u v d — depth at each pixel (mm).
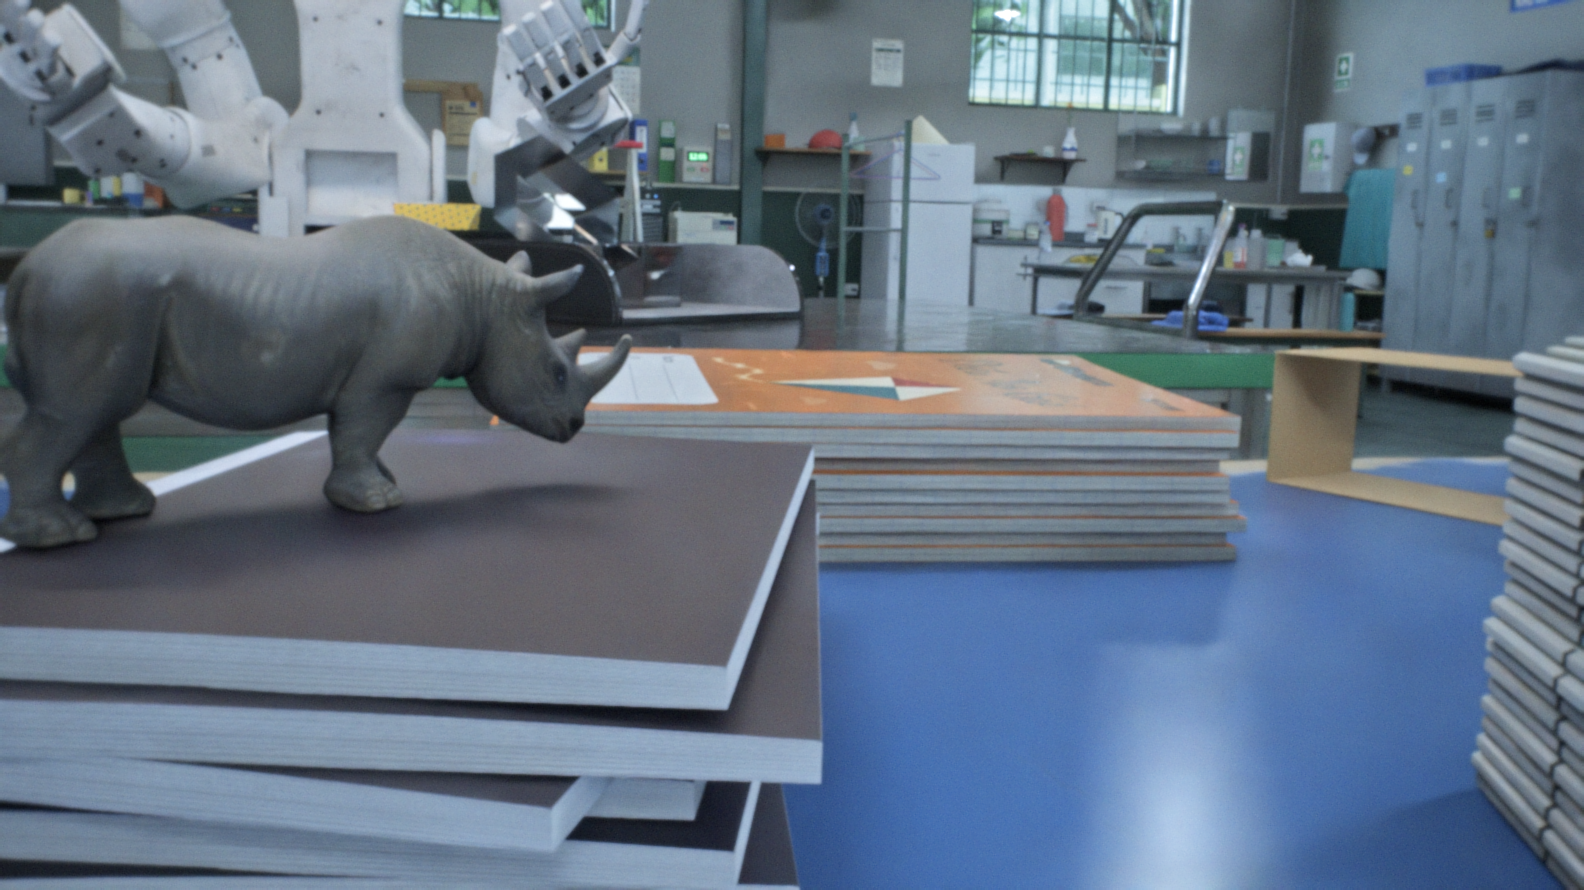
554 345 328
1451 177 8235
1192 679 351
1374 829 264
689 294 1520
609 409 453
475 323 309
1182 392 1145
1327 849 254
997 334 1286
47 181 8446
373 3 1744
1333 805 274
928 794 274
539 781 198
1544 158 7563
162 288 265
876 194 9480
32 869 215
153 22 1726
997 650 372
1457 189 8188
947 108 9851
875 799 271
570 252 1262
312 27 1738
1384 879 243
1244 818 267
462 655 204
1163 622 404
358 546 264
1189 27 10186
